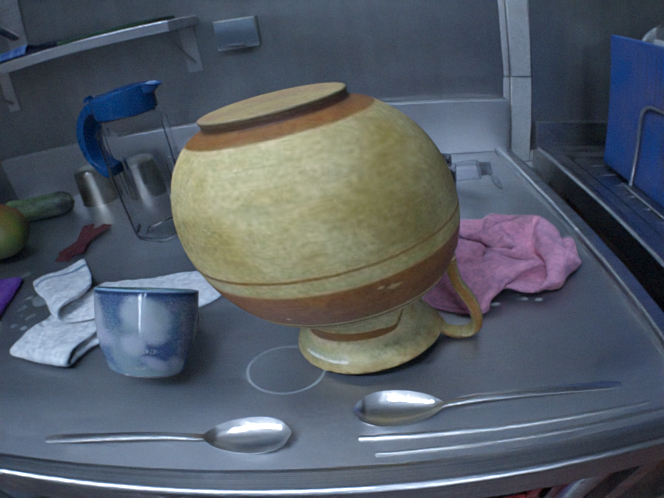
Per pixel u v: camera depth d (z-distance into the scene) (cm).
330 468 31.8
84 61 70.9
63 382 42.9
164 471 32.0
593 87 76.8
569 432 32.9
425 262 31.5
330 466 33.2
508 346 42.5
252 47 72.0
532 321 45.0
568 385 36.0
